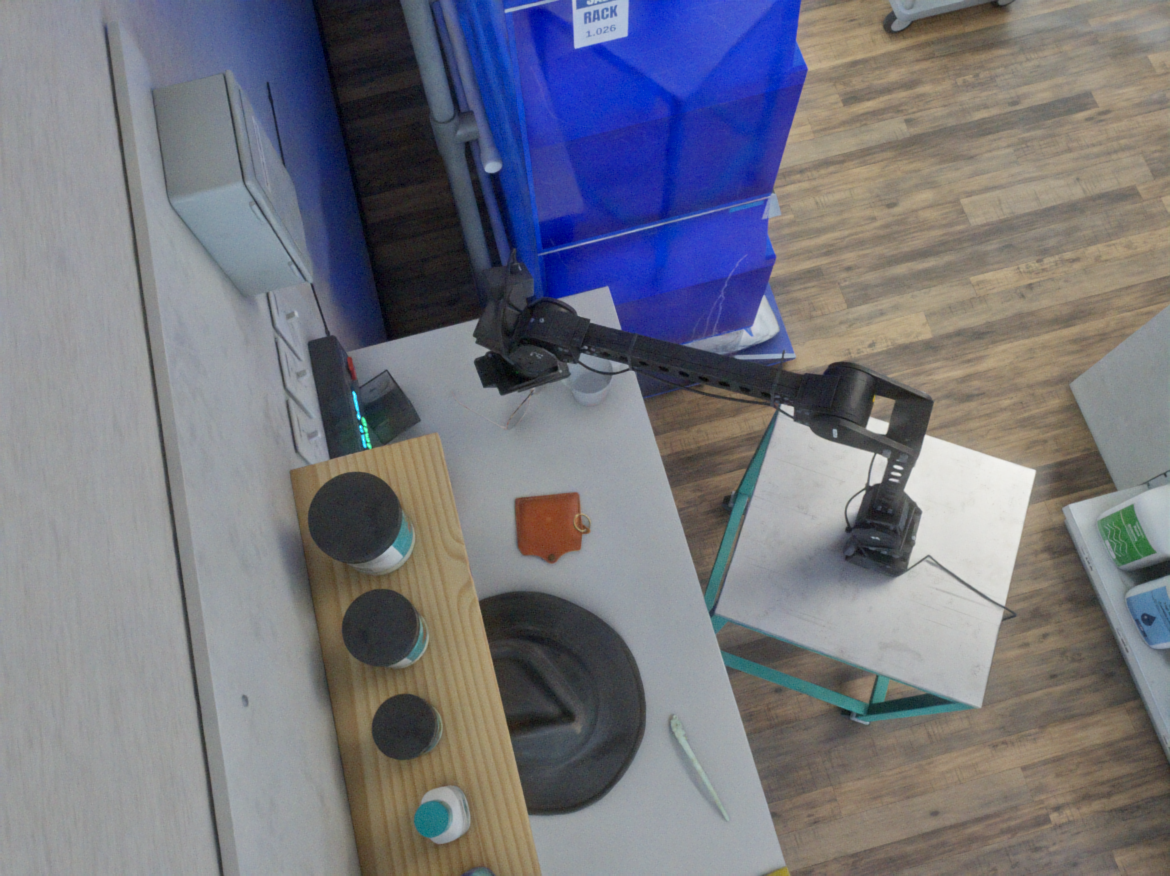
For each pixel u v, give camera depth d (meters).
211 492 0.821
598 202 1.599
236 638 0.789
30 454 0.571
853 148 2.823
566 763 1.450
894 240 2.727
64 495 0.599
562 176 1.501
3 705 0.481
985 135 2.823
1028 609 2.402
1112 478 2.495
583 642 1.507
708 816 1.440
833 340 2.640
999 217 2.739
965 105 2.857
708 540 2.480
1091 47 2.905
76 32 0.833
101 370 0.702
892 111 2.858
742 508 2.296
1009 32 2.931
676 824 1.438
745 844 1.427
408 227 2.789
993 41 2.923
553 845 1.435
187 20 1.252
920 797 2.276
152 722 0.638
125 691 0.612
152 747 0.628
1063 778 2.279
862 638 1.599
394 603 0.956
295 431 1.161
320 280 1.754
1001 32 2.932
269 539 0.955
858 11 2.972
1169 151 2.788
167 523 0.751
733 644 2.398
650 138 1.468
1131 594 2.243
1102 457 2.514
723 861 1.421
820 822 2.266
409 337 1.696
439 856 0.971
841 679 2.364
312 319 1.488
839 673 2.369
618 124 1.414
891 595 1.620
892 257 2.711
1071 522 2.353
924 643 1.594
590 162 1.485
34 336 0.614
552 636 1.508
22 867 0.463
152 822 0.602
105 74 0.879
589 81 1.307
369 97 2.931
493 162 1.618
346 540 0.956
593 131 1.414
